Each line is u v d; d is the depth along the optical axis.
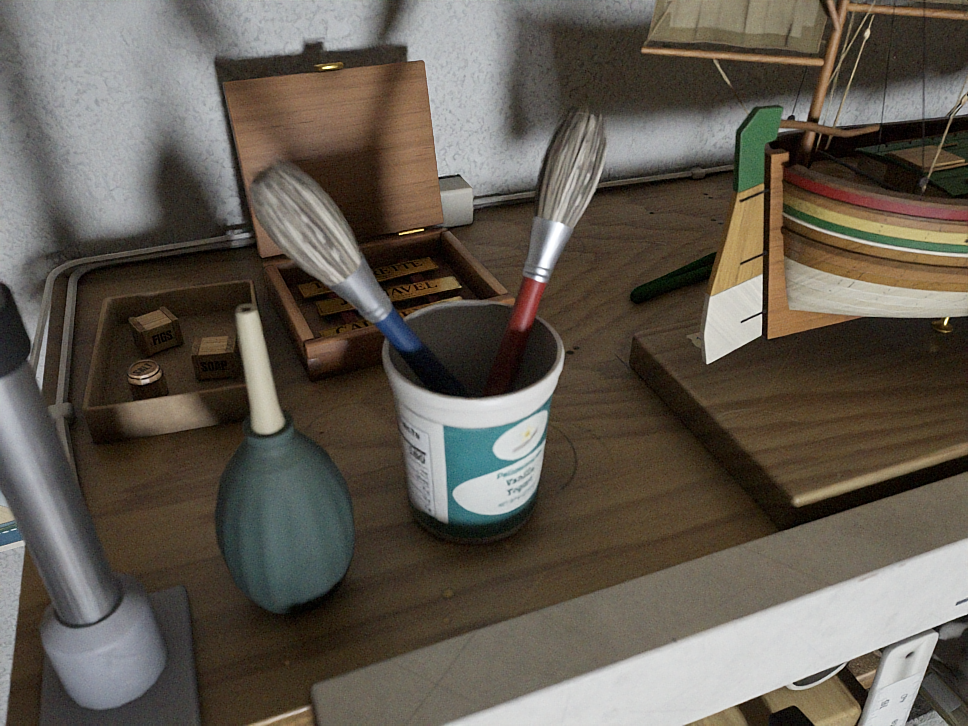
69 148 0.491
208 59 0.492
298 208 0.258
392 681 0.268
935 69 0.714
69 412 0.398
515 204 0.626
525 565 0.331
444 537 0.338
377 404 0.417
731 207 0.338
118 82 0.481
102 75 0.476
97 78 0.476
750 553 0.315
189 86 0.496
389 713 0.259
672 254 0.559
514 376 0.327
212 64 0.494
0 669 0.700
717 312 0.368
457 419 0.291
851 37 0.661
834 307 0.371
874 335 0.437
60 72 0.467
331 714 0.258
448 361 0.353
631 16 0.579
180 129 0.508
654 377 0.423
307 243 0.264
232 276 0.527
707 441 0.388
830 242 0.339
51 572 0.240
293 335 0.449
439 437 0.301
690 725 0.405
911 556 0.315
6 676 0.707
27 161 0.486
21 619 0.307
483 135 0.588
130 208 0.524
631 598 0.297
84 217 0.517
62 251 0.523
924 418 0.378
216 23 0.483
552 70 0.579
